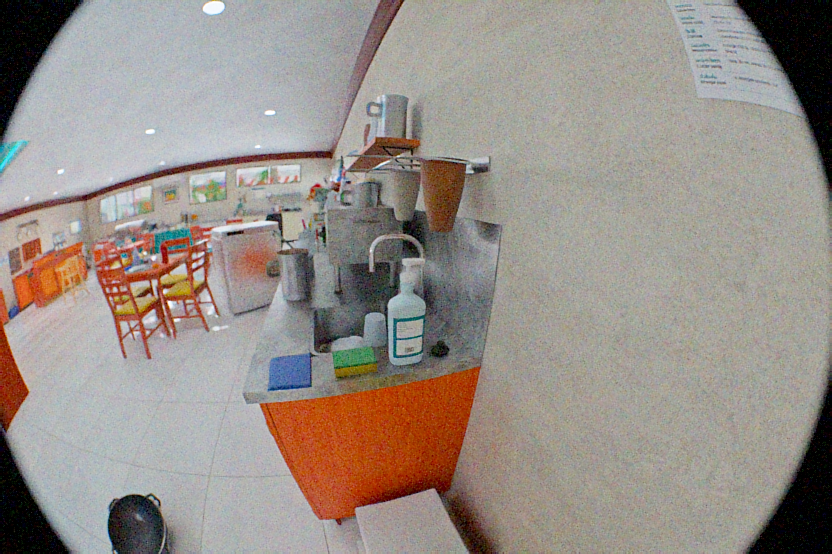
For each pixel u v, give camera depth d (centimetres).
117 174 357.5
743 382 10.2
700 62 8.2
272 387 48.6
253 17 93.7
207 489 76.1
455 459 80.9
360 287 112.4
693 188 16.7
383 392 58.5
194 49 101.8
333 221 93.6
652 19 10.7
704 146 13.5
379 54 139.6
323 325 93.3
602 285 32.4
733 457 8.1
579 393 36.3
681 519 11.2
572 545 29.1
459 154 67.1
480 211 61.6
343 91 266.6
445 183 56.3
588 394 34.5
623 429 26.9
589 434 33.1
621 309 29.3
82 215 376.0
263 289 273.6
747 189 9.3
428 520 61.2
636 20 13.1
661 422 21.0
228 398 140.4
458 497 81.8
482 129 55.4
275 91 236.0
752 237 9.9
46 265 165.5
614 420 28.9
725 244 13.7
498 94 47.1
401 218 88.8
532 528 41.9
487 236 59.4
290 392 50.4
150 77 104.7
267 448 111.1
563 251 39.3
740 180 10.0
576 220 35.8
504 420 56.8
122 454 66.1
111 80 68.4
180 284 215.8
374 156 53.2
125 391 111.3
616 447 27.4
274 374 52.6
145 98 133.4
